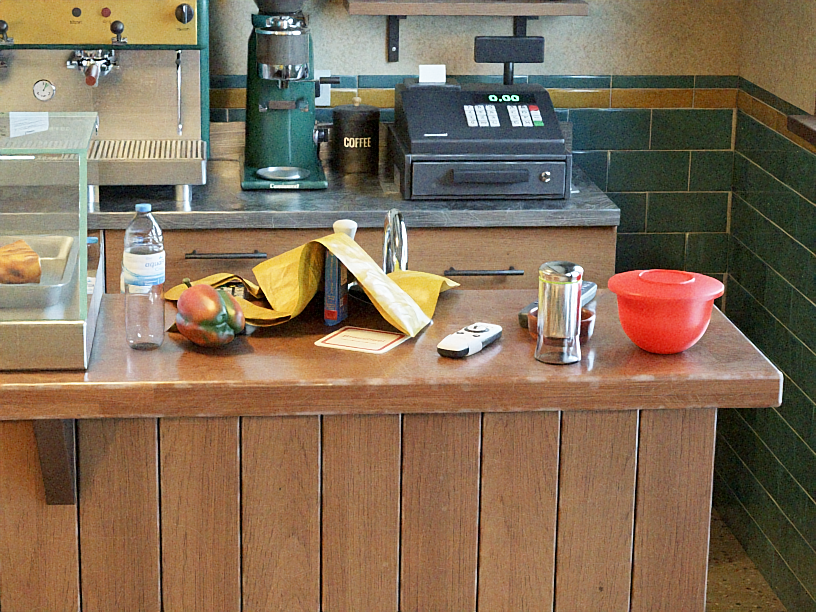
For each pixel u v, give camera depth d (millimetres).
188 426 2486
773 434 4380
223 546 2534
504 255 4107
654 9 4573
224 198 4129
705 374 2317
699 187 4697
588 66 4592
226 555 2537
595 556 2591
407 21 4521
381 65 4542
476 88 4363
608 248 4127
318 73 4523
